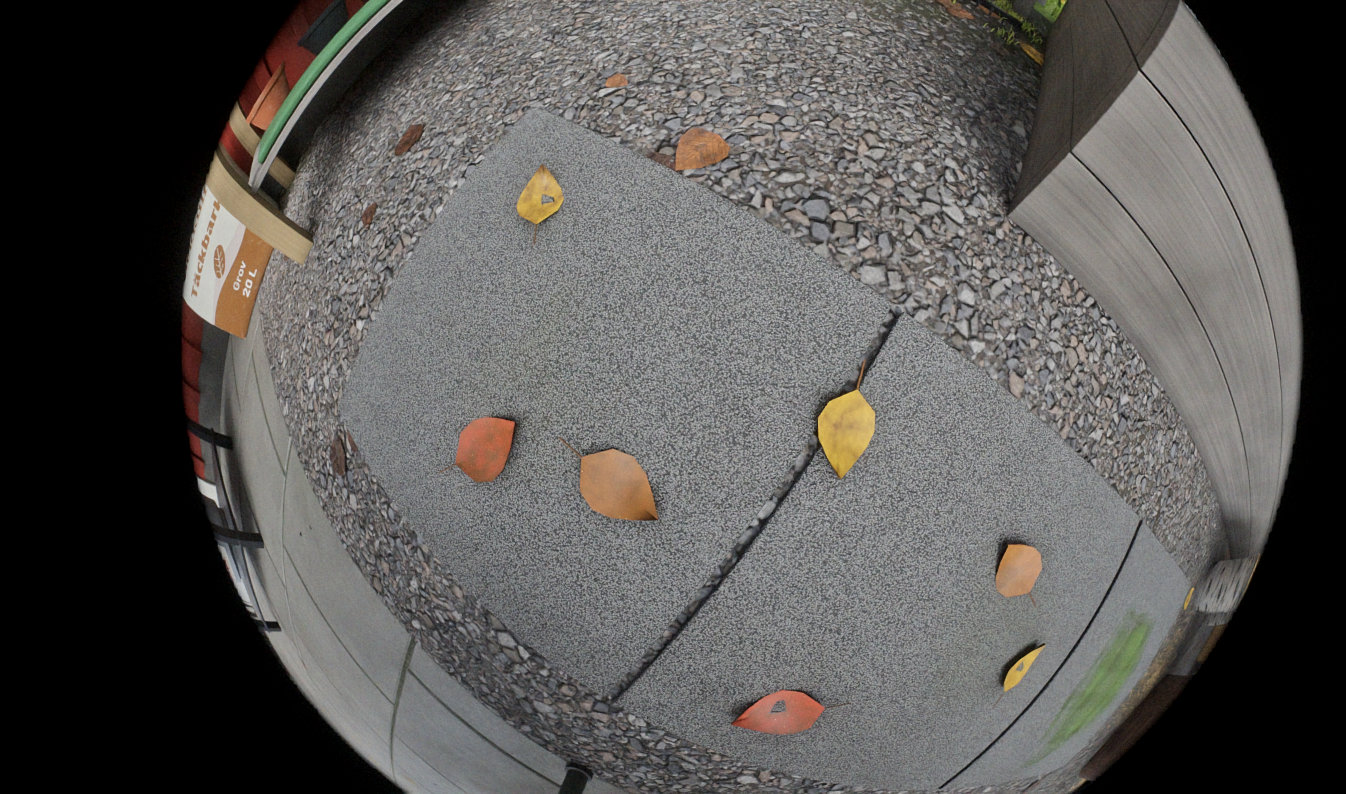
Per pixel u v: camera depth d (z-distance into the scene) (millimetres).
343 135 492
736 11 503
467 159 444
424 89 493
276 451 347
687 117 449
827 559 339
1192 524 321
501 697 297
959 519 345
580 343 379
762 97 457
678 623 335
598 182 416
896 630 321
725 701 304
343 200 445
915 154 442
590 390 370
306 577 293
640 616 326
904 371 375
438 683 290
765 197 424
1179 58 76
